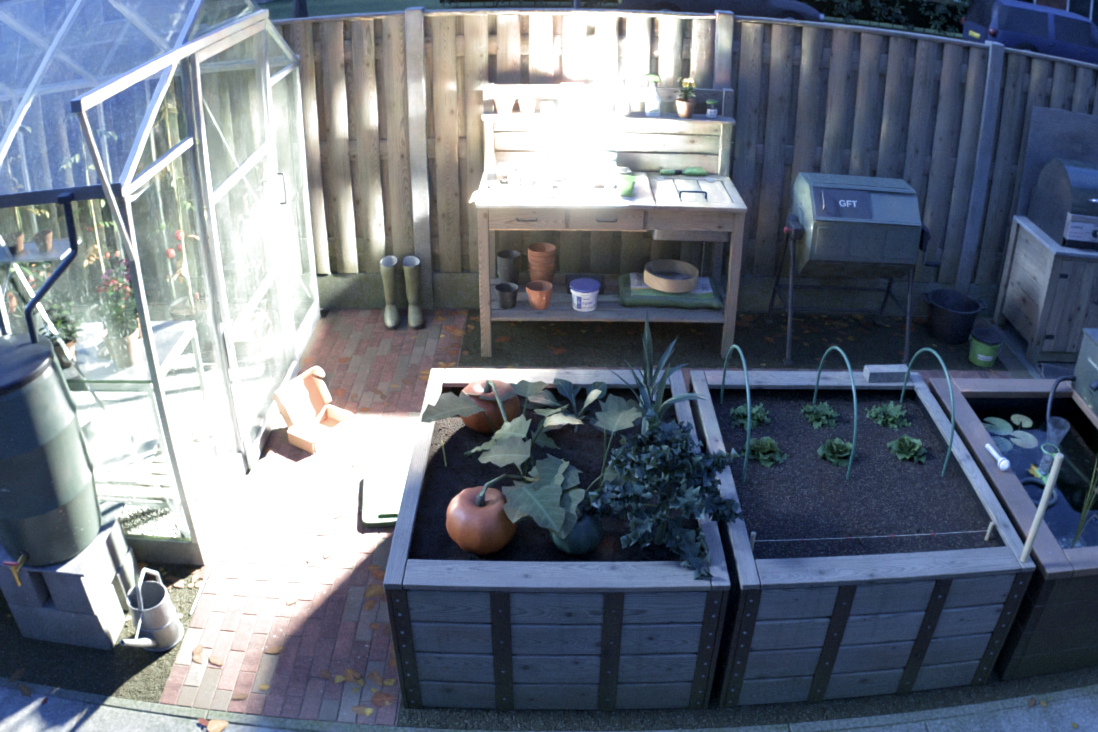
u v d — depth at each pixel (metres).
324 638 3.239
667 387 3.724
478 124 5.122
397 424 4.524
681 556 2.753
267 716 2.890
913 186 5.268
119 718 2.801
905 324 5.559
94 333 3.533
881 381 3.739
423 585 2.675
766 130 5.124
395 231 5.443
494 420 3.434
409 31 4.819
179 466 3.315
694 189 4.916
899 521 3.039
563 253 5.517
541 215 4.719
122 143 5.114
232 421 4.000
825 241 4.726
